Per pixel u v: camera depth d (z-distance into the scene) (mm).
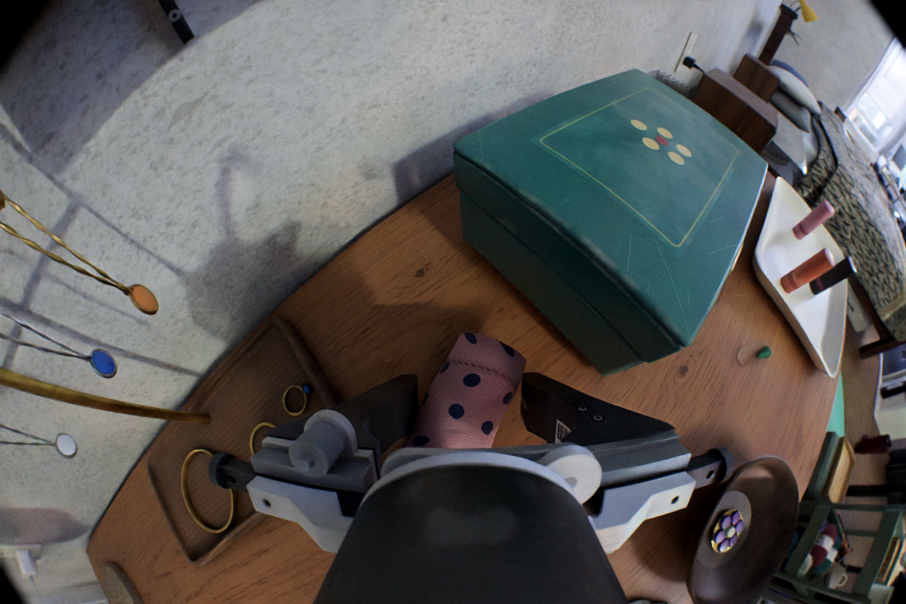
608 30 211
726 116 278
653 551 127
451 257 210
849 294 822
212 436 165
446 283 203
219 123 97
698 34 326
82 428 102
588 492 55
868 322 698
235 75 85
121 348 119
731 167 118
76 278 71
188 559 119
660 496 58
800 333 152
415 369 183
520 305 194
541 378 144
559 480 52
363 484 69
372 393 128
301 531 147
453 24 135
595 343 146
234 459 75
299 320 201
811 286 170
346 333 195
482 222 162
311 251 216
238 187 133
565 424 110
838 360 127
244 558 137
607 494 63
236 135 110
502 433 166
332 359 189
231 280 173
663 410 161
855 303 786
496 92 213
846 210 626
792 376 151
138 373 141
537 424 132
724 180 114
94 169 56
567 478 55
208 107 87
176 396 188
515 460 52
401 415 134
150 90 57
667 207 107
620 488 64
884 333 544
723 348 170
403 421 135
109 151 58
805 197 846
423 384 180
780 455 130
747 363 163
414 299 200
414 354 187
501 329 189
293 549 142
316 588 131
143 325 128
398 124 181
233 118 101
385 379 182
